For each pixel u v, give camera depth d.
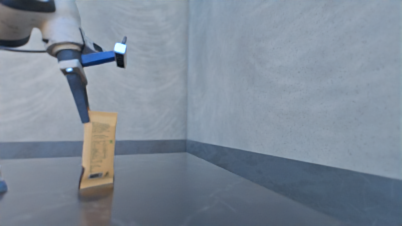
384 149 0.380
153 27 1.899
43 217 0.282
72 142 1.561
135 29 1.835
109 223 0.265
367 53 0.415
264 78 0.754
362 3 0.428
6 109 1.437
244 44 0.910
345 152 0.450
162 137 1.819
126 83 1.755
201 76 1.524
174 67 1.932
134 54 1.807
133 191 0.403
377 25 0.399
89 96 1.639
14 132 1.439
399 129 0.359
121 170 0.612
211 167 0.666
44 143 1.495
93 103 1.644
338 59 0.475
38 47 1.547
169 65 1.916
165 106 1.859
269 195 0.381
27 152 1.453
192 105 1.743
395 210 0.359
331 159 0.482
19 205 0.327
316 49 0.536
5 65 1.462
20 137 1.448
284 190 0.627
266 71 0.744
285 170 0.627
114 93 1.711
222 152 1.091
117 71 1.739
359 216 0.416
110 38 1.747
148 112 1.797
